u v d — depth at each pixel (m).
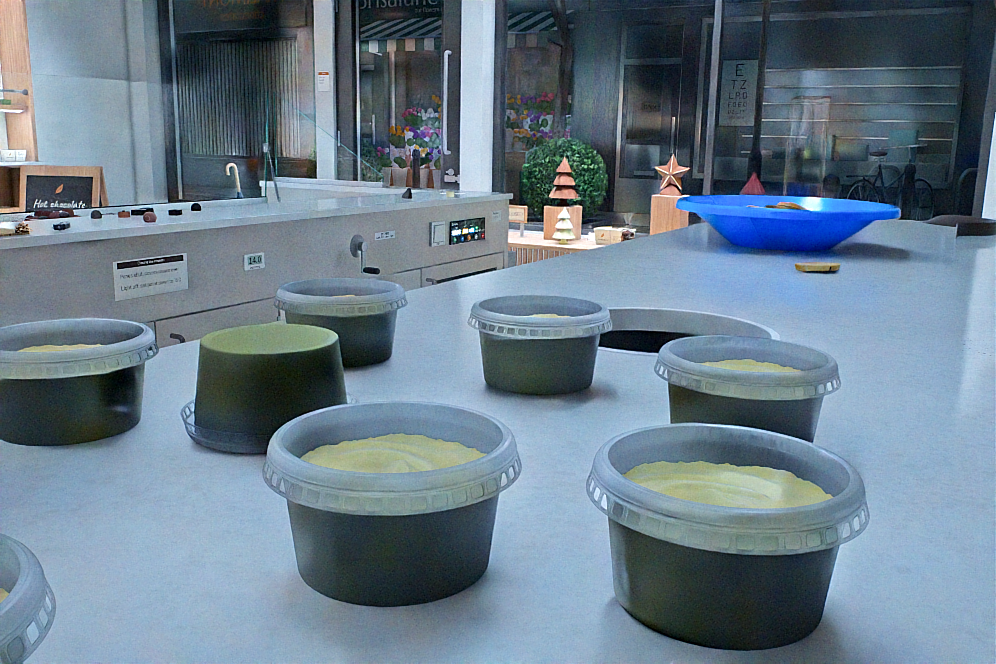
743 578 0.299
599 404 0.591
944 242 1.617
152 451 0.488
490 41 5.510
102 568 0.357
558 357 0.601
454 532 0.331
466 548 0.338
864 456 0.503
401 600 0.331
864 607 0.339
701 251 1.413
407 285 2.916
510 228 5.711
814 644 0.314
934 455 0.507
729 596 0.301
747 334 0.862
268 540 0.385
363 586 0.329
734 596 0.301
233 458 0.480
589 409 0.579
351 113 6.035
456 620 0.324
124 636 0.310
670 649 0.309
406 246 2.886
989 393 0.636
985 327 0.868
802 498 0.340
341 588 0.332
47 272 1.825
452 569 0.336
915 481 0.467
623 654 0.305
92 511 0.410
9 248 1.735
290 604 0.333
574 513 0.419
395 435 0.400
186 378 0.632
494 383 0.622
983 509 0.433
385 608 0.332
